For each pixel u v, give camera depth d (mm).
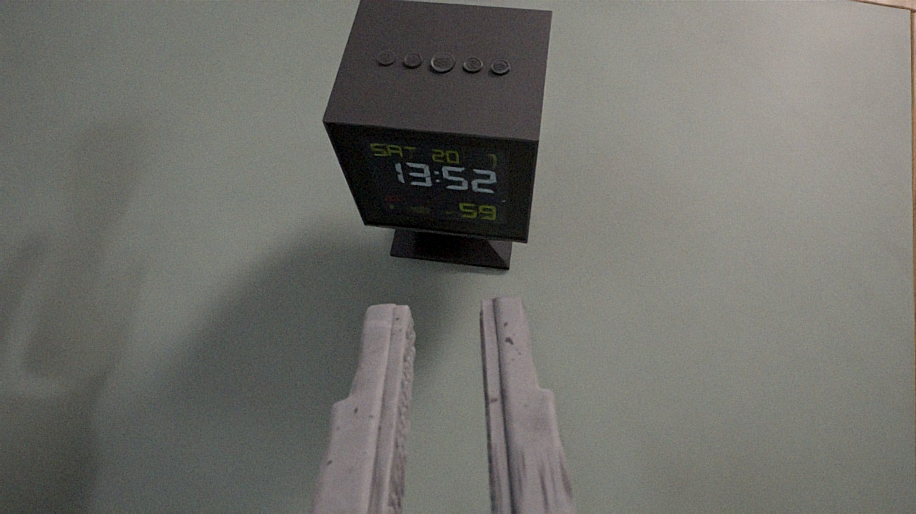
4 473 282
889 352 287
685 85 360
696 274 309
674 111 353
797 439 273
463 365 294
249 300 314
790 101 352
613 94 360
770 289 304
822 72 360
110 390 297
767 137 342
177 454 282
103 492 277
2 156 361
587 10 389
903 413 275
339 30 392
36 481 280
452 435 280
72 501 276
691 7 386
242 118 365
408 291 312
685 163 337
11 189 351
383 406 126
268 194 341
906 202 321
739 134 344
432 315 306
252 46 389
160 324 311
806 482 265
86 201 345
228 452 282
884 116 344
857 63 361
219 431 286
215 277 321
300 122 362
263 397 292
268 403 291
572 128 351
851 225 316
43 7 413
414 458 277
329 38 389
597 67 369
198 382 297
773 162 335
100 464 282
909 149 334
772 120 347
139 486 277
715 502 263
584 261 315
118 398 295
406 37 235
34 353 307
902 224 315
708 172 334
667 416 280
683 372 288
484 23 236
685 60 368
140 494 276
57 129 368
